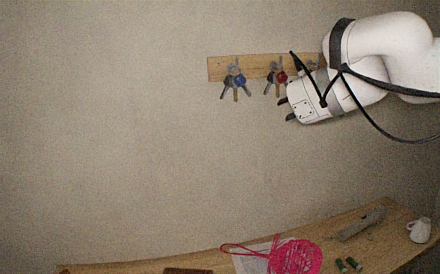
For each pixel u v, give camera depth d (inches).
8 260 20.43
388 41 10.82
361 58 13.29
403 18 10.21
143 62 20.48
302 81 16.48
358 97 14.42
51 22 17.65
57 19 17.75
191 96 22.06
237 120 23.50
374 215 25.37
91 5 18.29
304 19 22.96
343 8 23.70
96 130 20.65
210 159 23.67
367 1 24.24
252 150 24.49
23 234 20.50
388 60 11.54
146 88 21.00
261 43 22.50
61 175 20.57
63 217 21.35
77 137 20.33
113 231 22.88
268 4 21.86
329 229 26.77
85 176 21.18
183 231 24.63
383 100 27.43
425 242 20.56
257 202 25.89
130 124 21.29
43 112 19.09
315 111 16.44
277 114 24.32
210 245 25.74
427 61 9.98
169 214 23.88
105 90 20.17
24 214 20.20
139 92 20.92
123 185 22.22
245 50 22.30
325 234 26.06
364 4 24.22
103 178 21.63
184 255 24.91
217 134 23.33
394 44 10.63
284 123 24.70
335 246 23.91
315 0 22.81
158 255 24.59
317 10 23.08
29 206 20.22
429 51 9.89
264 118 24.09
